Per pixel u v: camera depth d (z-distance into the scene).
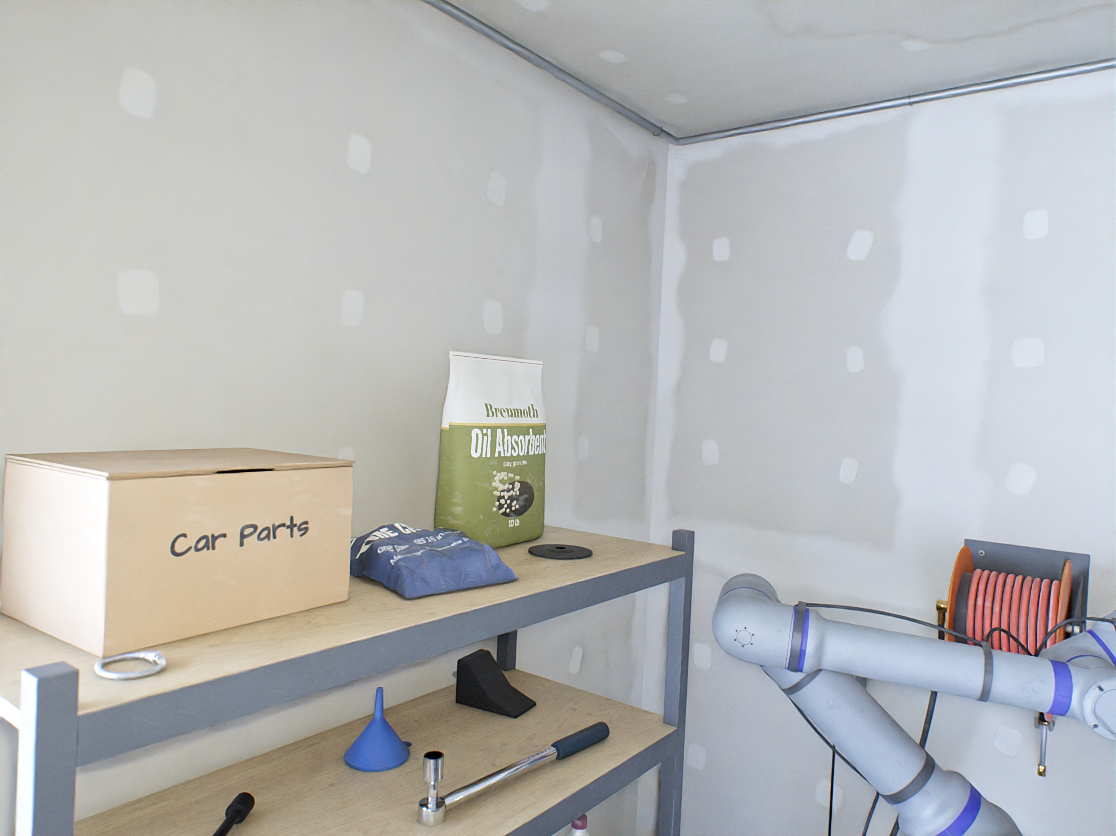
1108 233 1.787
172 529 0.900
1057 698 1.264
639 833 2.512
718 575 2.359
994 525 1.918
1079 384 1.817
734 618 1.394
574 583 1.299
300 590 1.051
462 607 1.111
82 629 0.867
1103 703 1.225
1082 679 1.264
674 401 2.458
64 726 0.695
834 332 2.159
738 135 2.285
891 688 2.057
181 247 1.278
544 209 2.009
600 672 2.316
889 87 1.982
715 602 2.364
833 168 2.167
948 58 1.807
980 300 1.943
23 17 1.090
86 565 0.863
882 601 2.073
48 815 0.688
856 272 2.126
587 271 2.170
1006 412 1.905
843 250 2.147
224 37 1.319
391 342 1.634
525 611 1.200
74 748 0.703
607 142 2.217
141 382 1.238
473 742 1.498
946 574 1.981
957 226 1.976
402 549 1.254
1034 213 1.875
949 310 1.985
